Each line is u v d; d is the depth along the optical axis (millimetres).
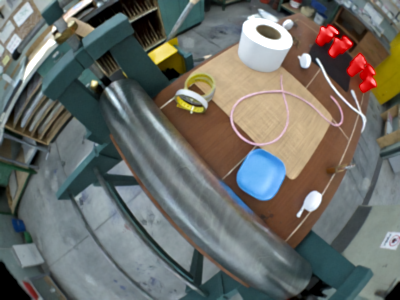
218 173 343
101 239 923
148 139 237
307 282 140
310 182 328
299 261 177
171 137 255
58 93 183
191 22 1574
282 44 344
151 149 231
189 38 1667
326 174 332
